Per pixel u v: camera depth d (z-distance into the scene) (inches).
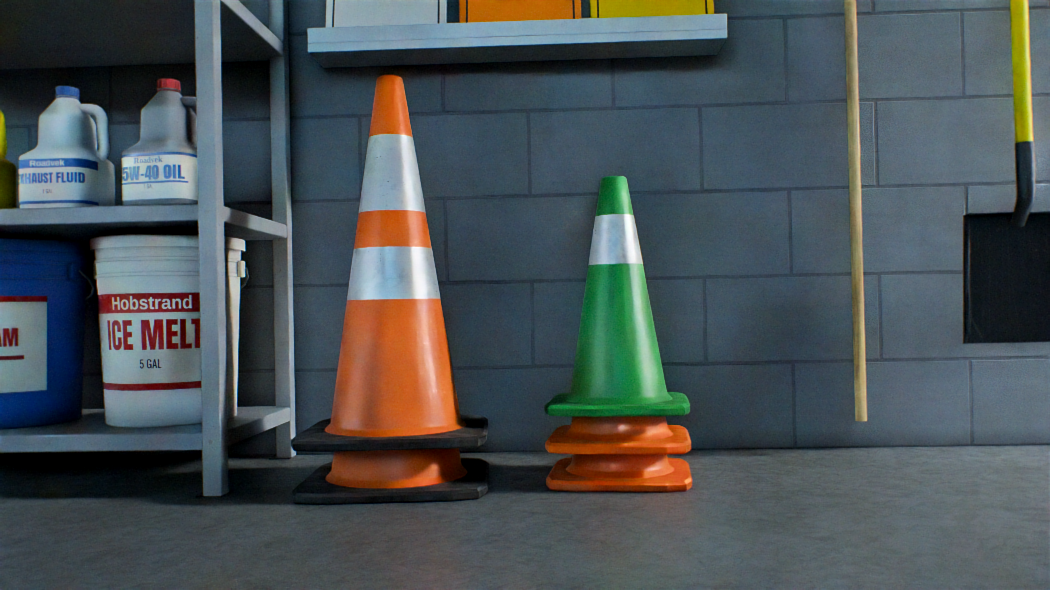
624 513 56.72
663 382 67.22
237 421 71.07
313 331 82.82
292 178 83.01
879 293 80.54
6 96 84.28
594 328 66.44
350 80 82.83
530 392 81.89
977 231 77.97
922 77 80.50
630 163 81.62
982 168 80.21
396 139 66.68
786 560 45.60
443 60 81.29
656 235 81.47
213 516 58.22
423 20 79.16
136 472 75.30
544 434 81.80
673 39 76.45
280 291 81.15
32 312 69.72
